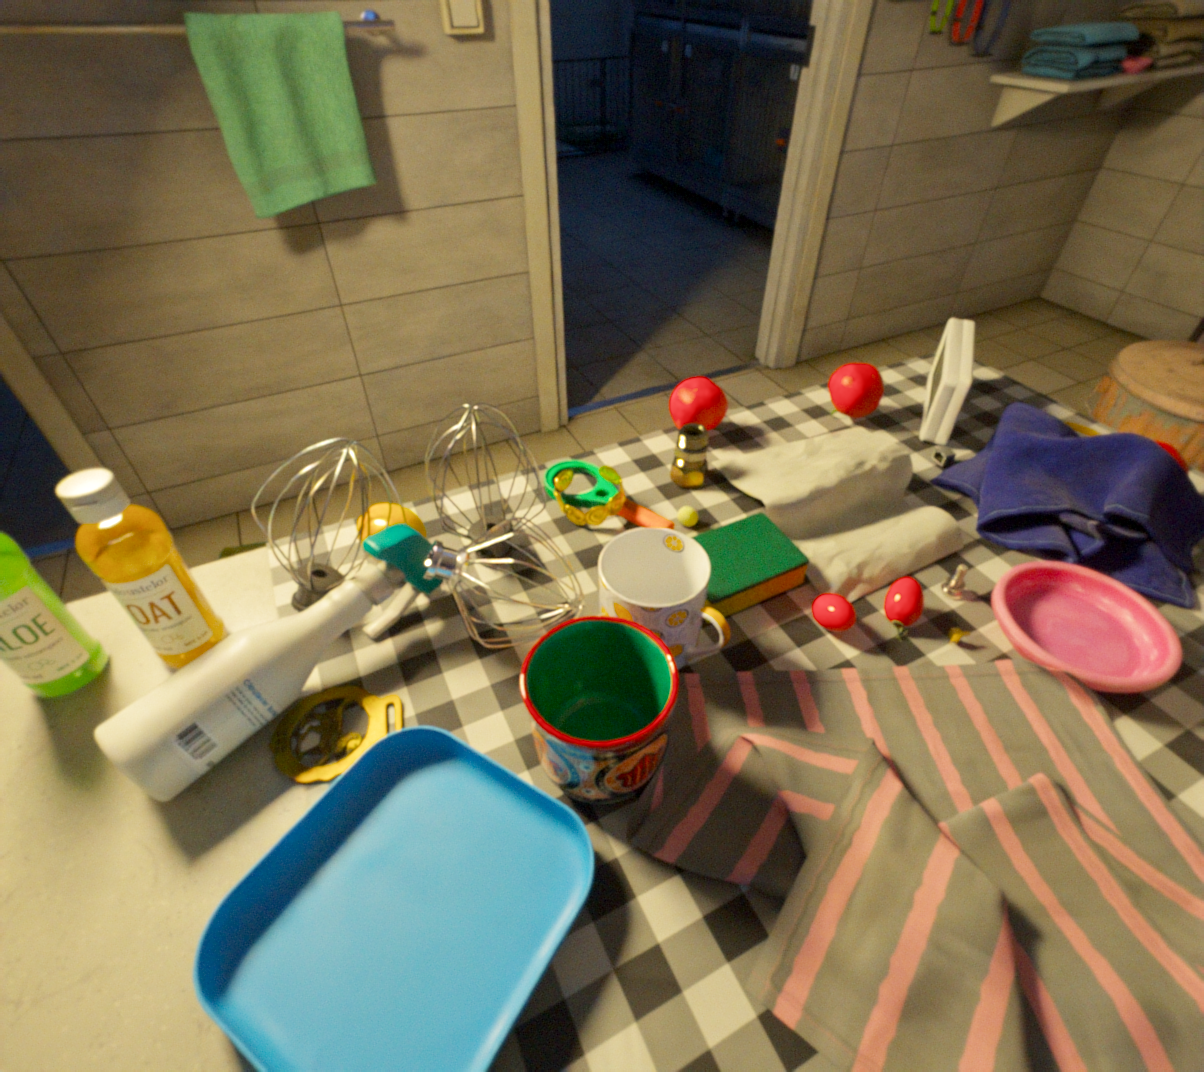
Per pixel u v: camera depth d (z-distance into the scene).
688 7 3.527
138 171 1.329
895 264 2.469
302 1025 0.336
